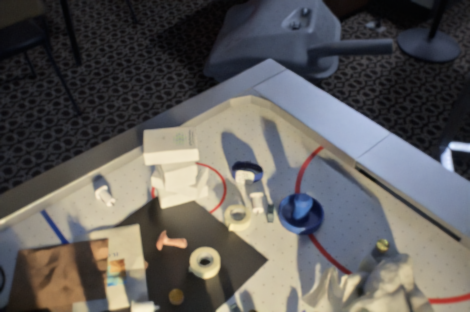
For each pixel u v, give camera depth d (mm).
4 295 844
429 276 887
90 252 906
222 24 3020
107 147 1078
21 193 977
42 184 995
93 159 1050
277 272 887
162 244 895
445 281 880
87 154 1061
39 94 2471
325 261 906
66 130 2275
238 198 1015
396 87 2569
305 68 2246
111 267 885
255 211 981
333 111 1185
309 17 2388
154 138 905
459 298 856
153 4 3195
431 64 2735
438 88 2569
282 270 891
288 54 2232
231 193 1025
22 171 2078
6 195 972
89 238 931
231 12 2552
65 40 2852
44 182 999
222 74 2392
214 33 2939
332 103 1208
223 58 2357
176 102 2443
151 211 984
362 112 2411
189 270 879
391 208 1003
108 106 2410
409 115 2400
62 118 2337
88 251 907
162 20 3043
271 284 869
